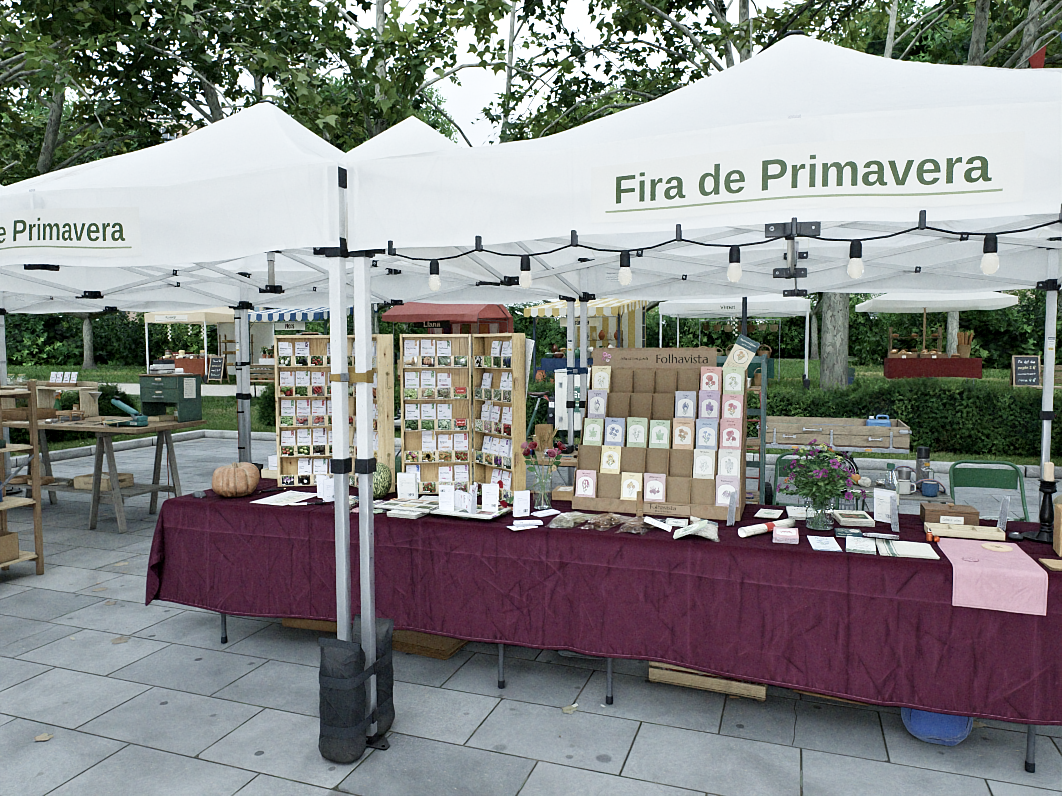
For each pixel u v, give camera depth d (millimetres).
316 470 4109
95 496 6091
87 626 4012
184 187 2878
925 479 4465
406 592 3280
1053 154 1954
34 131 11777
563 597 3052
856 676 2671
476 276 3762
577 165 2384
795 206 2160
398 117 9950
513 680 3348
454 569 3188
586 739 2846
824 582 2708
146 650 3694
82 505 7070
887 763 2675
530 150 2500
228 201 2807
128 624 4039
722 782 2563
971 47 8940
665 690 3247
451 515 3274
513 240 2471
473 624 3172
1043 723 2488
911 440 9390
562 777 2596
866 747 2783
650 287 5396
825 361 11166
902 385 9489
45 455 7106
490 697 3188
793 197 2161
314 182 2678
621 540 2961
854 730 2906
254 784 2560
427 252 3267
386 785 2552
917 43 23686
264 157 3475
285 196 2714
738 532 2974
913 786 2536
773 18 8673
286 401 4078
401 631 3813
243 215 2785
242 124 4257
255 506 3558
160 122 15475
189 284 5918
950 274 4707
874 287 4910
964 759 2700
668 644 2909
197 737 2871
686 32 10033
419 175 2570
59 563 5181
